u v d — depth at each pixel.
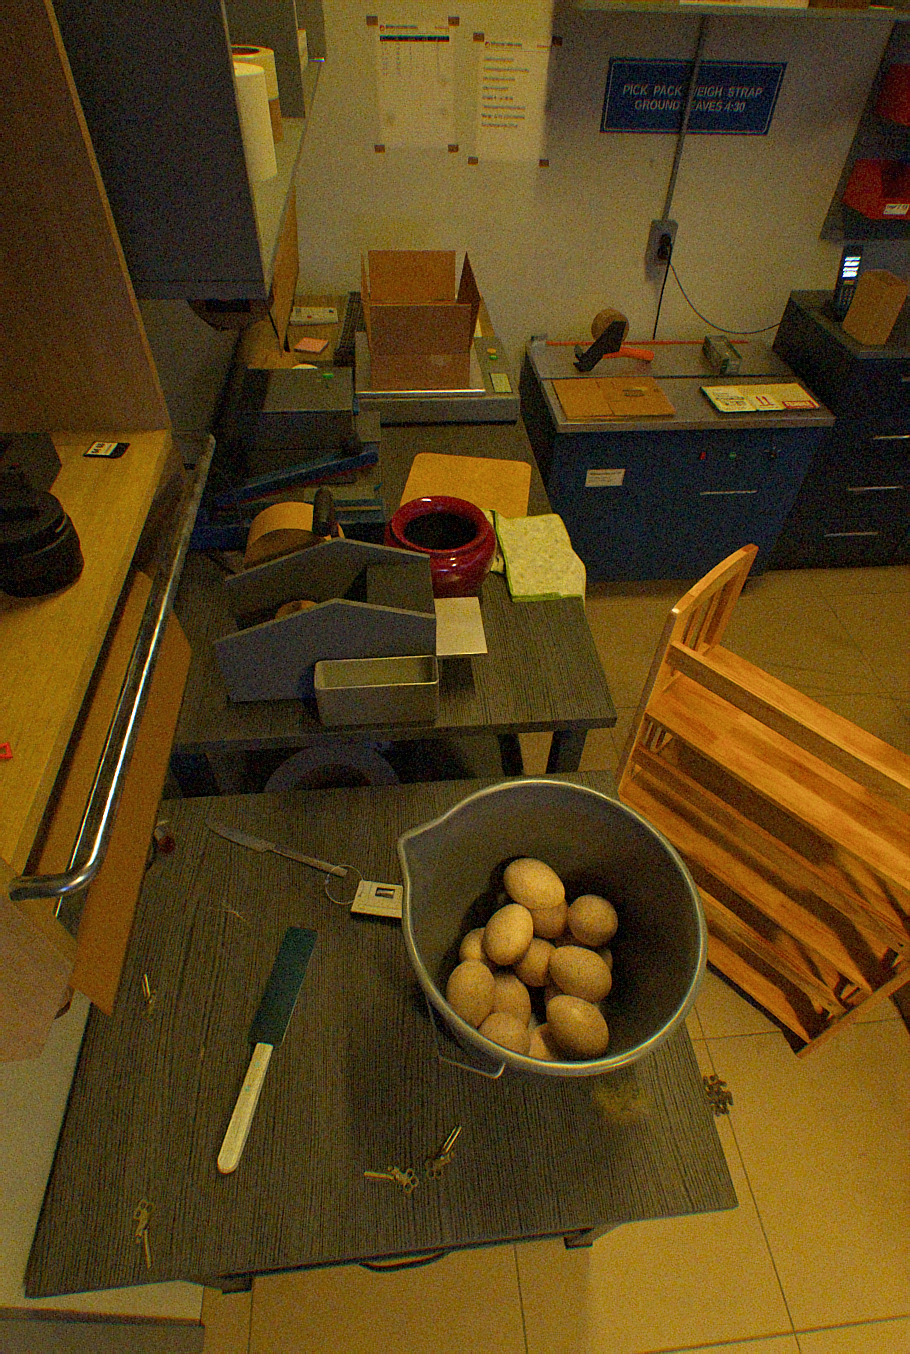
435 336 1.590
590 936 0.846
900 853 1.194
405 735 1.106
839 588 2.772
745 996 1.703
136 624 0.694
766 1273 1.354
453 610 1.159
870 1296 1.336
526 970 0.876
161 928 0.970
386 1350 1.265
